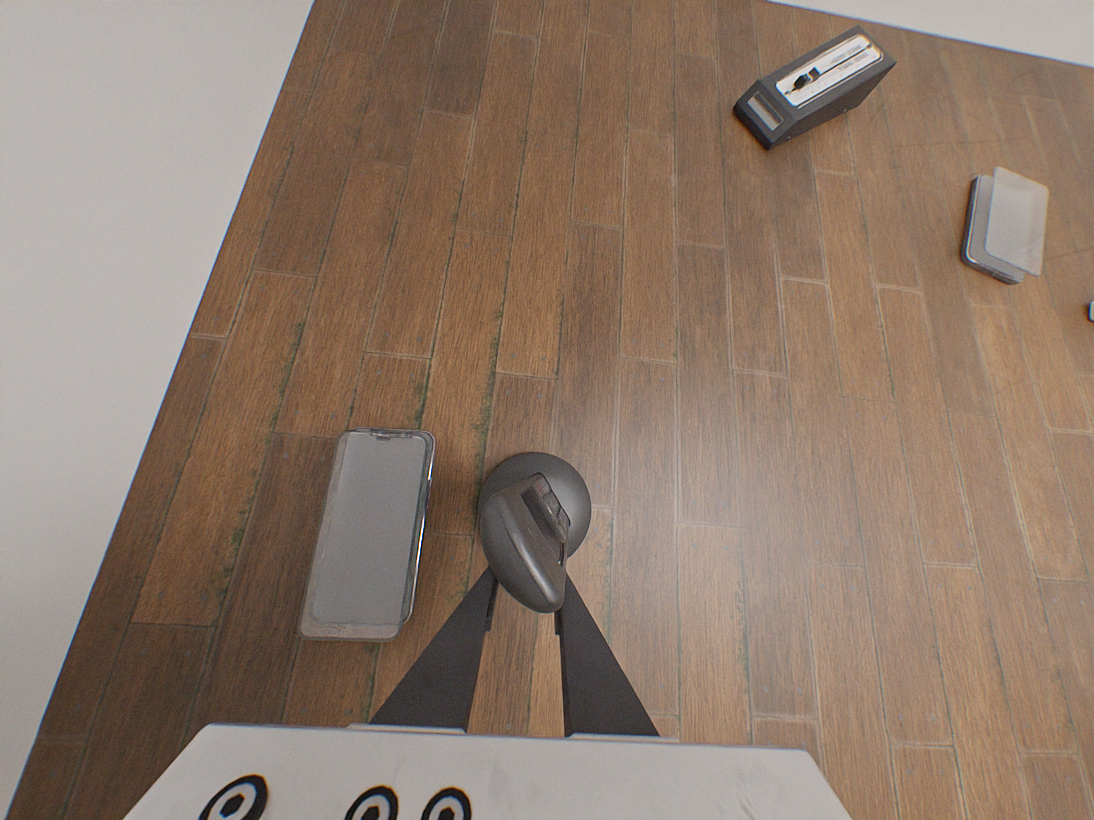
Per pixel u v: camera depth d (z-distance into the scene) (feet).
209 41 0.923
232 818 0.171
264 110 1.117
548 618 0.869
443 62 1.276
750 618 0.918
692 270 1.166
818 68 1.287
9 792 0.686
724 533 0.965
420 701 0.316
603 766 0.215
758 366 1.103
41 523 0.693
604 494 0.957
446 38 1.307
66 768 0.712
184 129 0.883
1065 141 1.534
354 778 0.197
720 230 1.219
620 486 0.967
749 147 1.330
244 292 0.991
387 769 0.202
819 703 0.885
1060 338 1.258
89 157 0.708
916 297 1.236
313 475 0.893
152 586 0.801
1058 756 0.913
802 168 1.332
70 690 0.742
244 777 0.187
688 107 1.348
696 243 1.195
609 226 1.175
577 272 1.119
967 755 0.891
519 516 0.417
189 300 0.940
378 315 1.015
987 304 1.262
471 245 1.103
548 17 1.390
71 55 0.667
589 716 0.319
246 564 0.831
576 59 1.349
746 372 1.094
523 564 0.378
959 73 1.574
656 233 1.188
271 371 0.946
